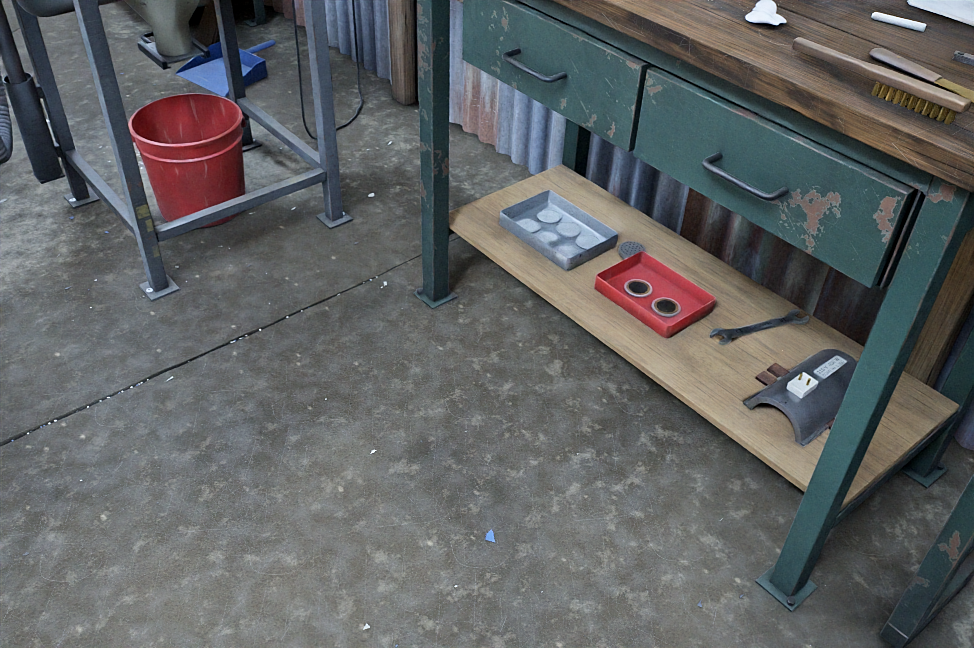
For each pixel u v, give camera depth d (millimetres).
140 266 2184
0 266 2170
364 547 1589
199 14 3347
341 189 2467
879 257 1113
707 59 1173
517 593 1527
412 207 2408
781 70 1111
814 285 1951
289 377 1907
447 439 1786
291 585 1528
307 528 1617
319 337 2006
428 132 1825
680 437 1806
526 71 1431
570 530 1628
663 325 1705
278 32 3243
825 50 1090
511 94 2506
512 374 1931
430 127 1812
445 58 1735
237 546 1584
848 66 1075
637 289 1822
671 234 1984
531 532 1622
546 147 2481
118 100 1802
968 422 1779
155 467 1714
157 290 2099
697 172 1290
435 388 1893
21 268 2166
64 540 1584
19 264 2178
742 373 1653
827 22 1229
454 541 1604
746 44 1168
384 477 1709
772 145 1171
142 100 2826
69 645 1435
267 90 2899
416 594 1521
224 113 2332
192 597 1506
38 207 2364
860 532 1641
